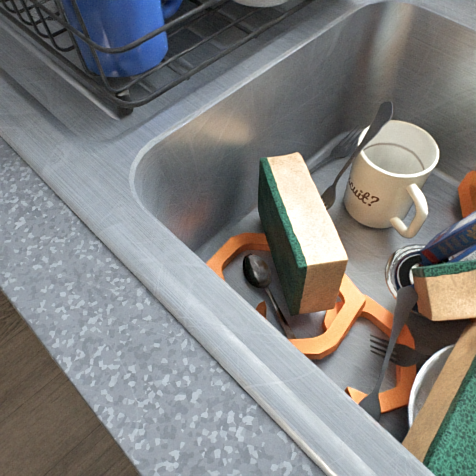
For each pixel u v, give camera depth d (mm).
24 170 343
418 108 523
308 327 445
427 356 408
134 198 322
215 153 421
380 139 488
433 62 479
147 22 343
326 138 574
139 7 330
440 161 542
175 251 296
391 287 466
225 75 397
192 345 262
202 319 267
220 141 416
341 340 415
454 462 267
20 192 331
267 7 468
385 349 431
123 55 352
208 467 227
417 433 300
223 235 509
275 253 444
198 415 241
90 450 1065
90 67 369
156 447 232
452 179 542
